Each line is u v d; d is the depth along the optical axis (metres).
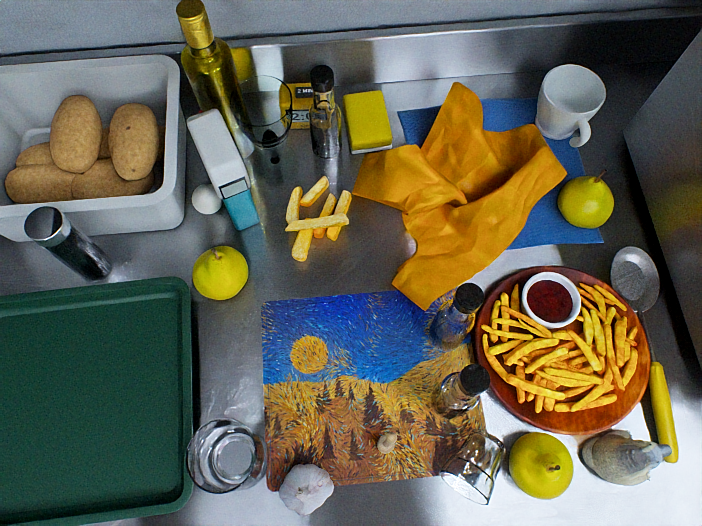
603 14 0.821
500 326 0.737
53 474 0.676
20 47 0.819
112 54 0.800
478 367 0.553
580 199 0.758
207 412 0.705
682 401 0.706
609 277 0.770
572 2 0.832
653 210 0.776
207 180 0.834
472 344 0.736
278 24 0.821
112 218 0.743
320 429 0.695
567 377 0.684
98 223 0.755
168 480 0.672
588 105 0.829
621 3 0.842
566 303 0.718
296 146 0.856
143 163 0.730
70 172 0.776
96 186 0.770
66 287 0.771
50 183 0.768
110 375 0.721
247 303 0.760
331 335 0.740
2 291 0.769
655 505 0.660
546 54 0.871
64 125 0.736
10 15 0.765
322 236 0.791
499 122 0.868
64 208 0.683
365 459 0.681
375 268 0.778
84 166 0.740
